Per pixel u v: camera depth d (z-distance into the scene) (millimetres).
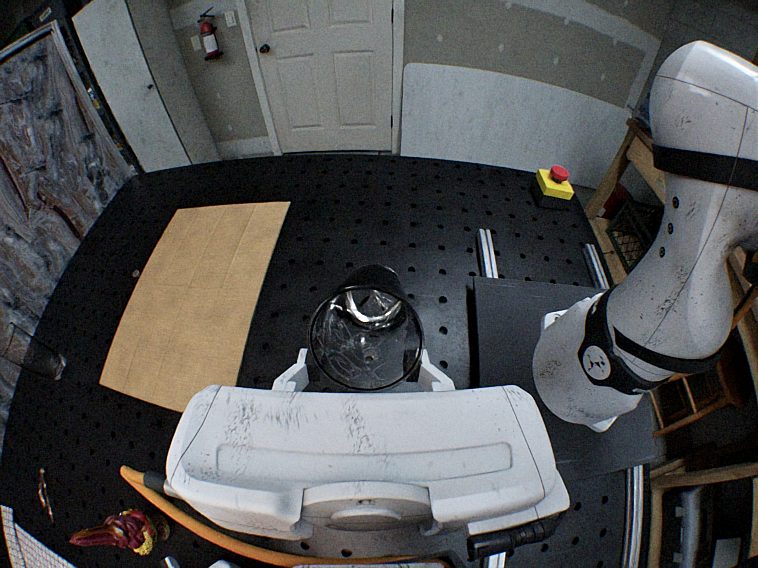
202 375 359
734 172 67
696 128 81
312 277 451
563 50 1218
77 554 163
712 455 646
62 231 467
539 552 226
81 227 533
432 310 416
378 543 252
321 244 487
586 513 243
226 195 577
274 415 133
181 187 614
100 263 491
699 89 67
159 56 1141
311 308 421
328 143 2099
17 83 189
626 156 1056
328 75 1611
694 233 108
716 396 637
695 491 483
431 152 1963
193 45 1295
